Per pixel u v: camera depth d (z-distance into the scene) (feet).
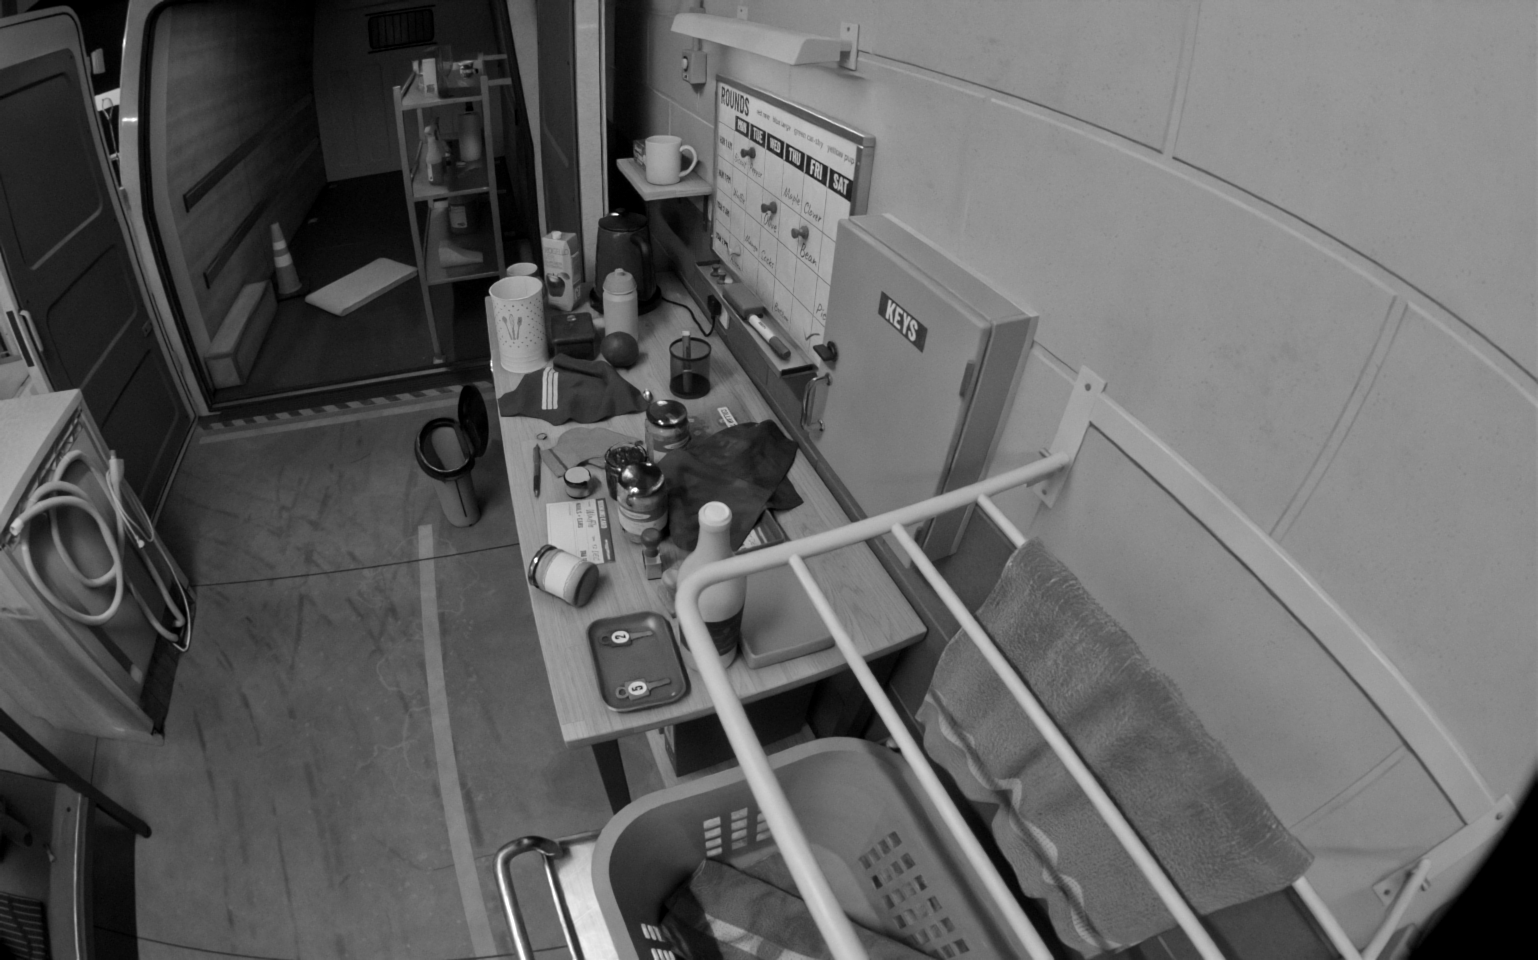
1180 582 1.462
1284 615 1.108
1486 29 0.453
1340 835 0.732
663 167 4.564
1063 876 1.267
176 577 4.972
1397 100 0.728
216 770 3.767
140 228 6.618
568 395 4.261
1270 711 1.095
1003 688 1.612
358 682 4.971
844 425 2.818
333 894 3.132
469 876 3.564
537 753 4.638
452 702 4.966
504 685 5.197
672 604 2.829
